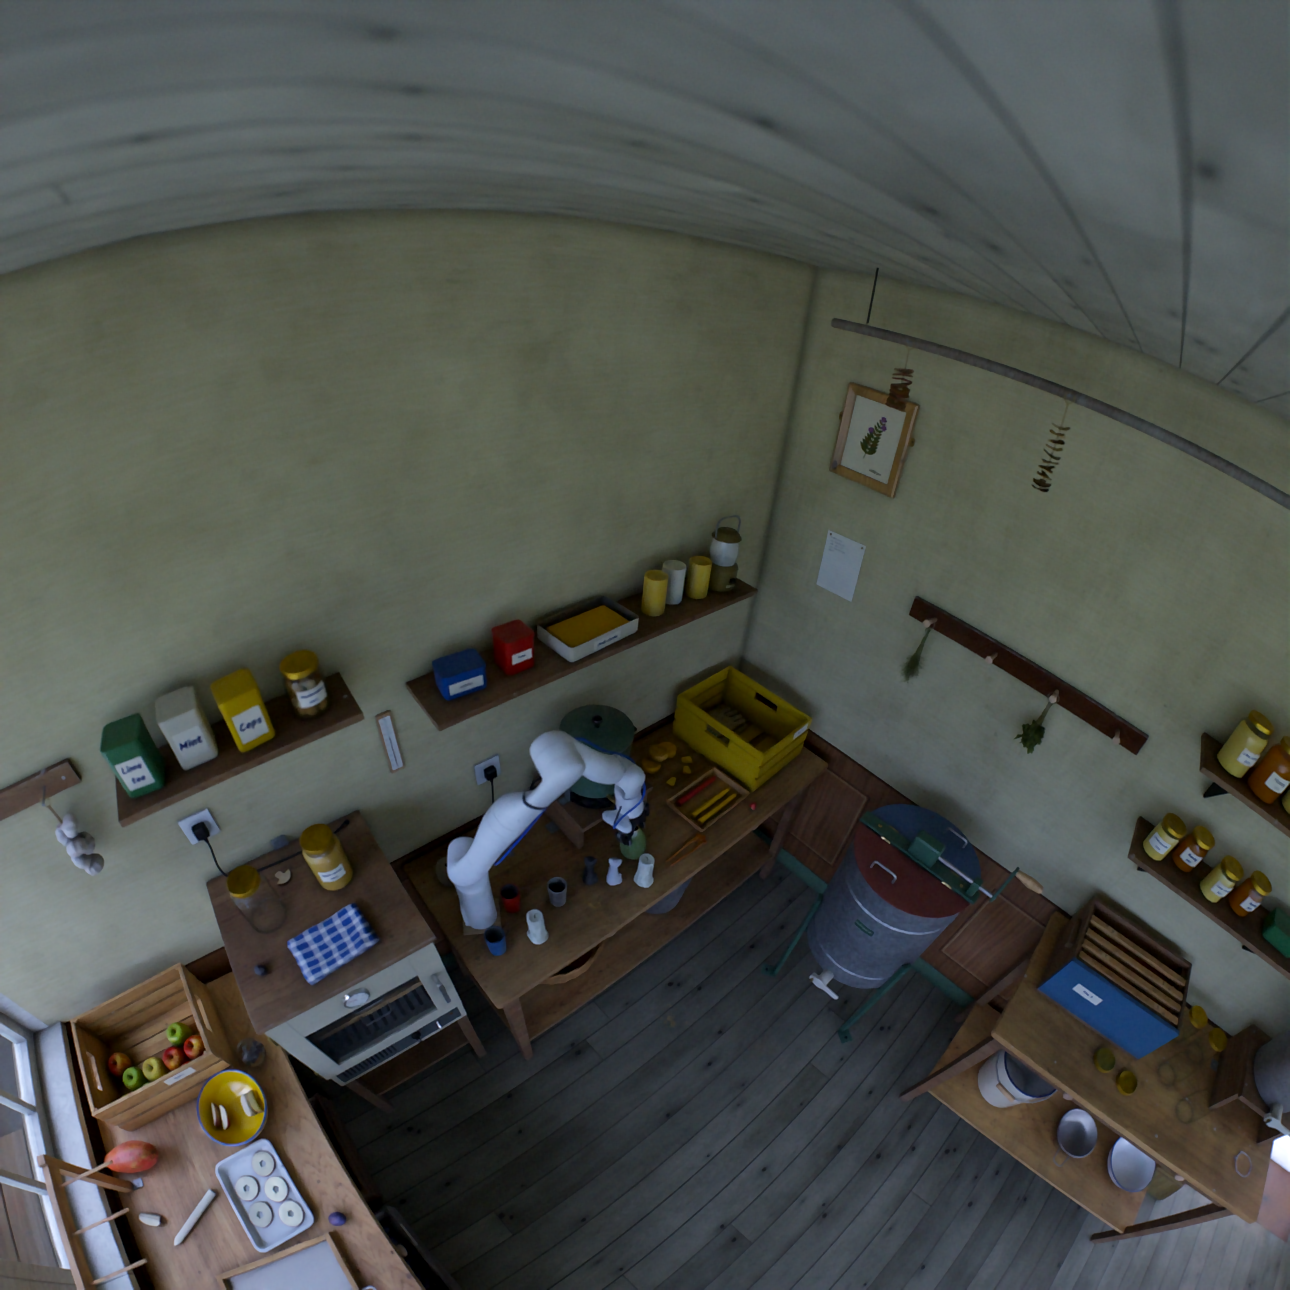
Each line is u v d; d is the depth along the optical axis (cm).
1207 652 108.1
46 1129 65.2
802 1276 125.0
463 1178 145.2
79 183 21.6
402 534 113.6
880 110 23.4
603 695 191.3
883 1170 155.7
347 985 103.2
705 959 227.6
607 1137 164.8
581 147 42.0
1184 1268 94.6
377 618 119.4
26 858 74.6
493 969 141.1
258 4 10.1
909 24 13.0
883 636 187.6
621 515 155.0
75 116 12.2
